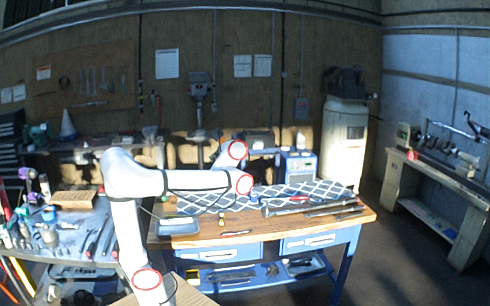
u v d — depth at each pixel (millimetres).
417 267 2026
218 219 1450
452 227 2207
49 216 1244
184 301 956
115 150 790
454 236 2043
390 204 3020
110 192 765
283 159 3278
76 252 1040
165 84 3127
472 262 1793
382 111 3825
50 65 2614
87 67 2781
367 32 3451
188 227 1346
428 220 2409
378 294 1803
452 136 2467
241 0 3154
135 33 2830
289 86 3477
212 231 1338
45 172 2945
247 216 1487
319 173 3605
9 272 946
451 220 2464
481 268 1735
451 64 2319
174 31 2940
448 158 2551
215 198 1679
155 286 775
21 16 2354
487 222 1604
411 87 3107
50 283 1348
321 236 1456
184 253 1298
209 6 2928
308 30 3281
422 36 2698
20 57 2433
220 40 3102
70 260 980
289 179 3240
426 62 2736
